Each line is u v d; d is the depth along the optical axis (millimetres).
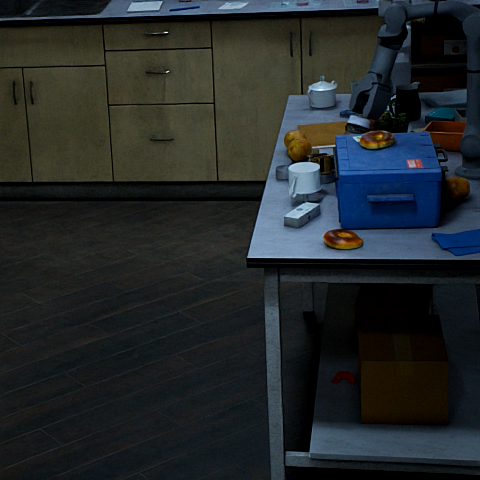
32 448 4714
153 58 6639
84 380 5149
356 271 3853
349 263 3799
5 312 5775
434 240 3866
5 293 5960
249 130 6658
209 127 6694
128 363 5251
